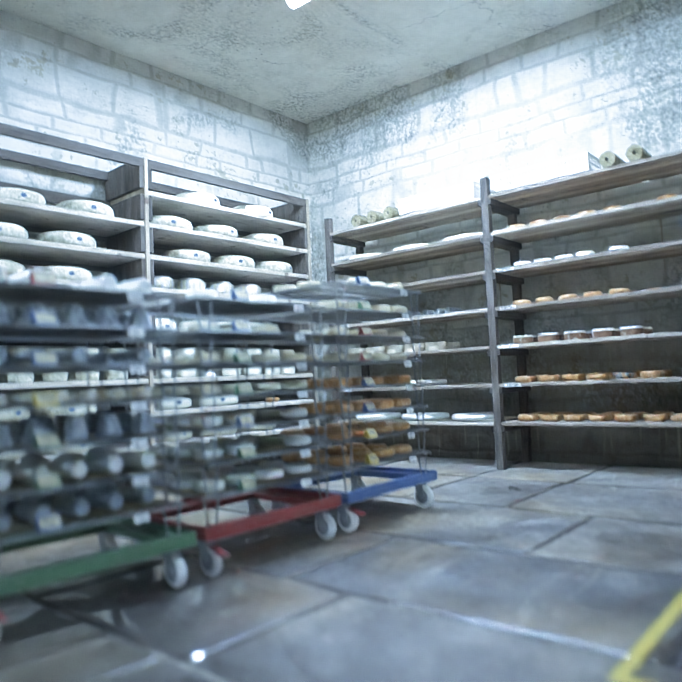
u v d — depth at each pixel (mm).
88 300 2065
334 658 1426
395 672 1342
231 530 2101
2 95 3762
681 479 3384
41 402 1685
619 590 1762
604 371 4059
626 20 3988
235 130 5138
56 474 1712
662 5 3849
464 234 4283
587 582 1844
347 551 2314
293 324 5095
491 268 4090
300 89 5072
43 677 1379
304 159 5725
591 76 4129
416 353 4457
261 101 5257
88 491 1978
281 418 2448
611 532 2387
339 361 2608
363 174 5355
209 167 4907
